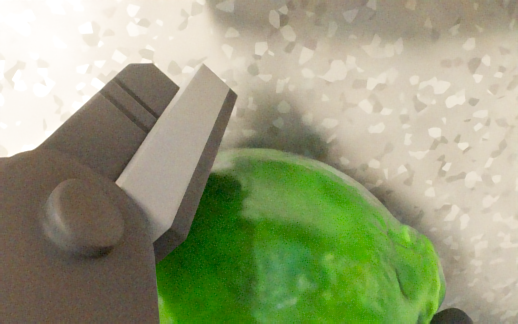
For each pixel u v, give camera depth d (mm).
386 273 64
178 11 85
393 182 104
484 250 115
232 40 88
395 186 105
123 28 86
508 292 123
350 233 64
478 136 98
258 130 97
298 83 92
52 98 93
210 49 89
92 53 88
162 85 63
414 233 72
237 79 92
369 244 65
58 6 84
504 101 94
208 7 85
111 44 88
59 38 87
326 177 71
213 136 54
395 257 67
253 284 59
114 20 85
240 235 62
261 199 65
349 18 86
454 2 84
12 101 93
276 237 61
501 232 112
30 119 95
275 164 71
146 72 62
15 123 96
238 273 59
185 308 59
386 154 100
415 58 90
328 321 58
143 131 53
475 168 103
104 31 86
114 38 87
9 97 93
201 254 61
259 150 77
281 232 62
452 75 91
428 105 95
